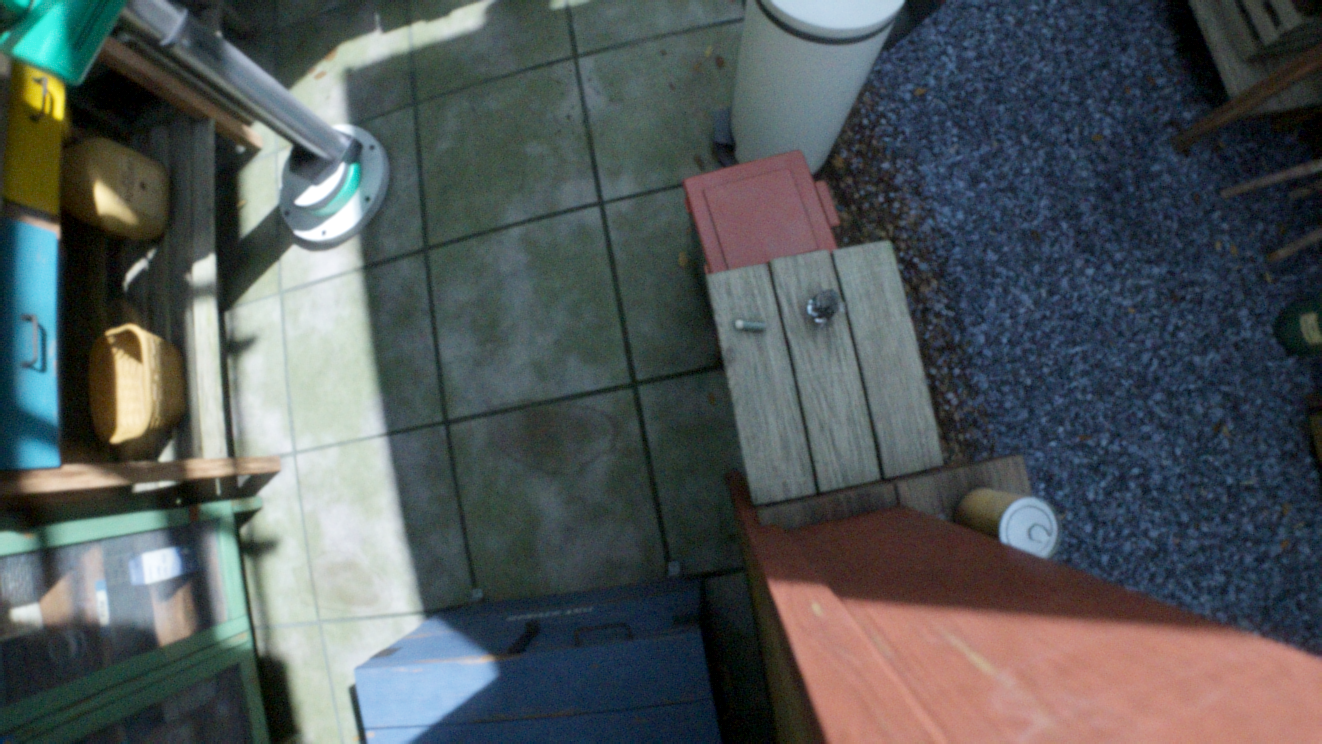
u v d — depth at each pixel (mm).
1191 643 195
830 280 827
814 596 355
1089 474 1435
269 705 1628
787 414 815
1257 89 1189
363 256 1741
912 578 369
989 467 625
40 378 1001
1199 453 1397
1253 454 1370
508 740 1025
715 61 1671
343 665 1612
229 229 1824
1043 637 236
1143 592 1375
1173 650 195
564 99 1715
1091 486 1424
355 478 1666
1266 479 1365
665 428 1574
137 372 1517
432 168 1744
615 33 1721
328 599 1639
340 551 1649
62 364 1468
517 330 1651
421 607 1601
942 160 1568
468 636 1211
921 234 1549
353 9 1863
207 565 1424
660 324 1604
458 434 1640
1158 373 1432
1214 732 146
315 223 1726
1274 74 1139
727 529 1527
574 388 1614
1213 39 1294
